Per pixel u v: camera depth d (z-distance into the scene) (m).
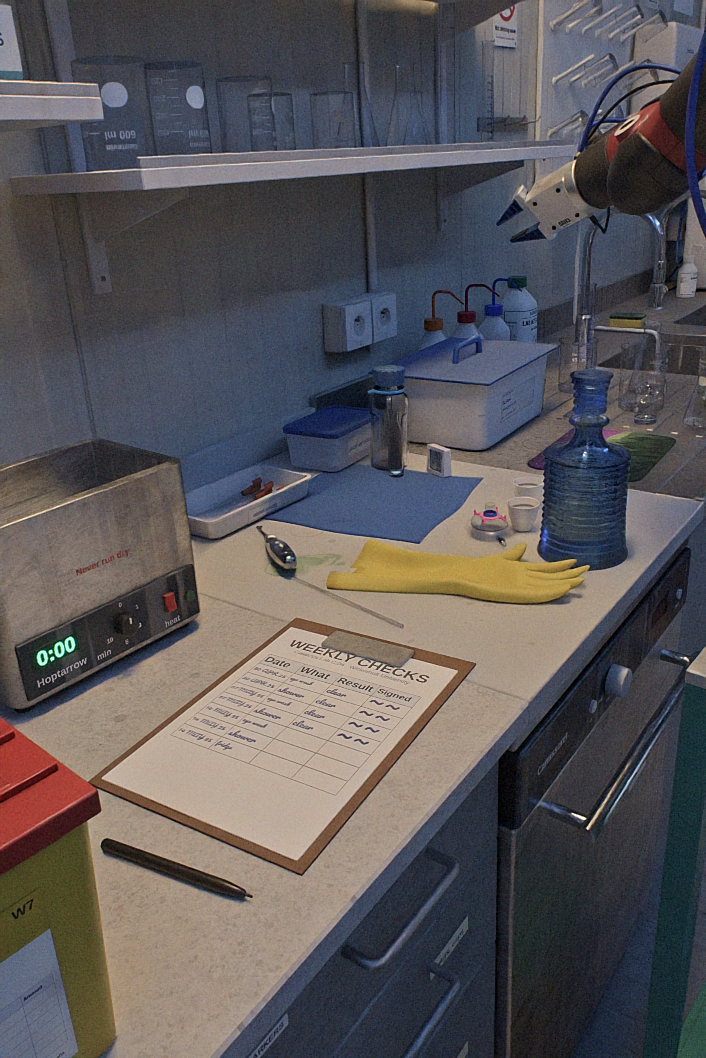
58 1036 0.494
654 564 1.128
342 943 0.694
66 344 1.215
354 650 0.934
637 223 2.953
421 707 0.840
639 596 1.154
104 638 0.907
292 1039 0.658
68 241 1.187
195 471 1.443
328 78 1.551
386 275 1.812
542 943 1.088
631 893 1.456
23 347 1.162
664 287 2.801
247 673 0.913
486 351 1.694
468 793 0.768
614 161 0.981
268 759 0.779
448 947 0.878
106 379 1.282
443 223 1.932
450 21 1.770
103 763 0.794
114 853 0.682
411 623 1.001
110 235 1.184
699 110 0.862
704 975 1.572
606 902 1.323
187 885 0.653
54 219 1.163
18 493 0.973
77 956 0.489
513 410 1.621
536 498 1.286
